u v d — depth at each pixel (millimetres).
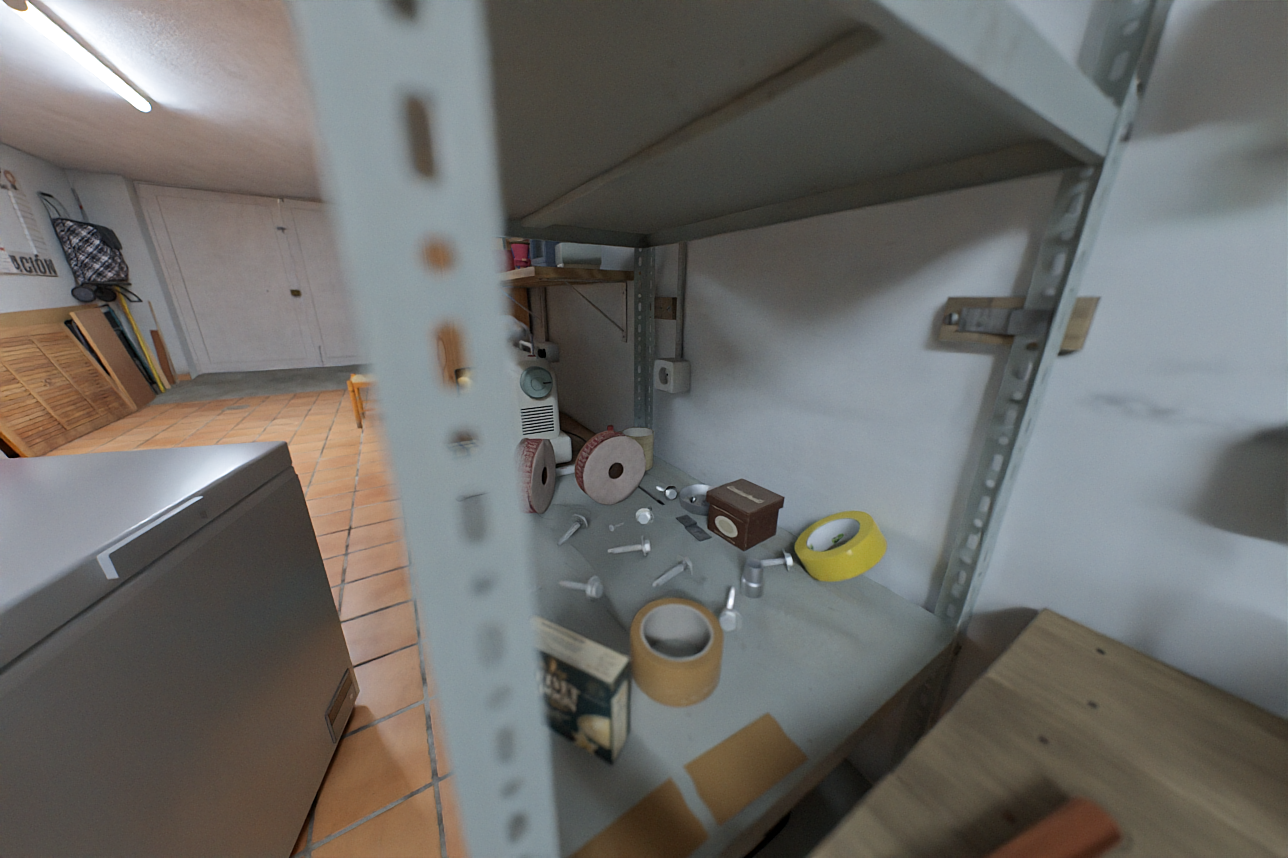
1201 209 318
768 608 526
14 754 448
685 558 576
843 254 565
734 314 759
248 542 825
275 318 5787
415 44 88
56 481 749
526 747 162
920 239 484
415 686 1287
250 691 799
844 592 556
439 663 131
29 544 559
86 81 2593
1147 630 378
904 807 253
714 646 408
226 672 744
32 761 463
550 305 1578
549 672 349
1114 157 327
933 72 262
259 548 855
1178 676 344
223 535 762
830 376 612
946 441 494
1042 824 230
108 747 541
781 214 611
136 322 4943
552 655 345
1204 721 307
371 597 1667
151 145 3680
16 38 2167
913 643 474
